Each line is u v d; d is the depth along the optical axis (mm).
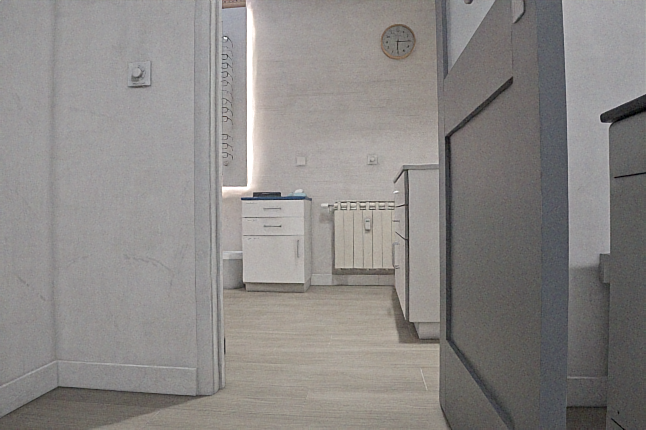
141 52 1522
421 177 2140
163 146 1513
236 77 3848
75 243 1554
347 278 3819
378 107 3797
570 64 1358
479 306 995
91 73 1545
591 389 1340
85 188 1548
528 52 652
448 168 1311
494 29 813
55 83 1562
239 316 2684
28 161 1447
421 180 2140
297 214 3456
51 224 1557
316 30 3856
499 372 848
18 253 1400
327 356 1913
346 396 1484
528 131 662
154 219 1518
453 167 1259
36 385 1441
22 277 1415
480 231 986
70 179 1555
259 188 3920
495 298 877
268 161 3910
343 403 1428
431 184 2135
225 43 3859
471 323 1066
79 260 1552
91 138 1545
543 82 618
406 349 1996
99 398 1455
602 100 1348
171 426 1266
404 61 3770
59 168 1560
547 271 619
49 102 1545
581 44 1354
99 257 1543
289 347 2048
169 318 1514
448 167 1311
